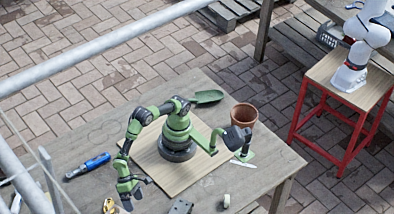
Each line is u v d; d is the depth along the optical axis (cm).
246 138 205.1
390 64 392.8
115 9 453.3
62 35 427.4
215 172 248.8
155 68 408.6
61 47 417.8
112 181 241.8
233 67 414.7
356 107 306.4
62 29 432.4
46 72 106.4
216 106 276.3
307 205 335.9
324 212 332.9
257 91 399.4
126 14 449.8
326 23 402.6
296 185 345.4
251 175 249.0
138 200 236.1
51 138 357.7
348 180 350.4
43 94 383.7
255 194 242.1
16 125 363.1
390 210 336.3
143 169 246.0
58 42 421.5
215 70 411.2
